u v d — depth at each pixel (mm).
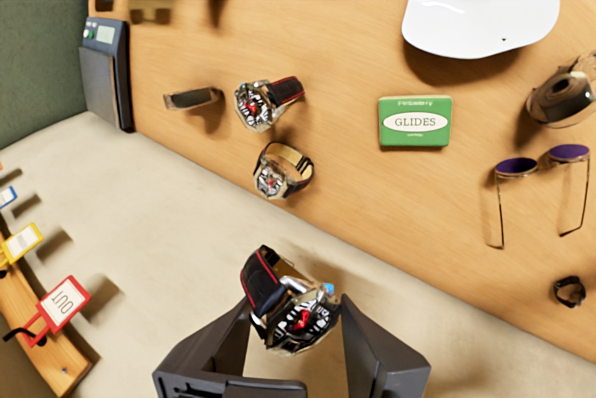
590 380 224
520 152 192
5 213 206
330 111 267
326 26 210
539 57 133
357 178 304
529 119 170
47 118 361
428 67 194
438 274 337
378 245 355
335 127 276
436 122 207
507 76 161
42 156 309
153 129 419
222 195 384
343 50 219
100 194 303
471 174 234
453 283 334
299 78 257
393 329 282
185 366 69
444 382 231
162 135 417
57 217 246
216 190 388
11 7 155
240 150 359
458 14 147
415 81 208
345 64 227
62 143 352
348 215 346
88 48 310
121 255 250
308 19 212
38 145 324
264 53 253
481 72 172
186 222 321
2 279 144
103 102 372
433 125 211
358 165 293
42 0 205
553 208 198
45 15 231
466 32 148
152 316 213
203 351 80
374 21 189
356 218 343
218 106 326
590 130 133
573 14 88
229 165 388
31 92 294
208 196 373
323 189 338
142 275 243
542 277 249
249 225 353
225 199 379
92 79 348
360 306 299
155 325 208
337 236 380
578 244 196
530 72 146
